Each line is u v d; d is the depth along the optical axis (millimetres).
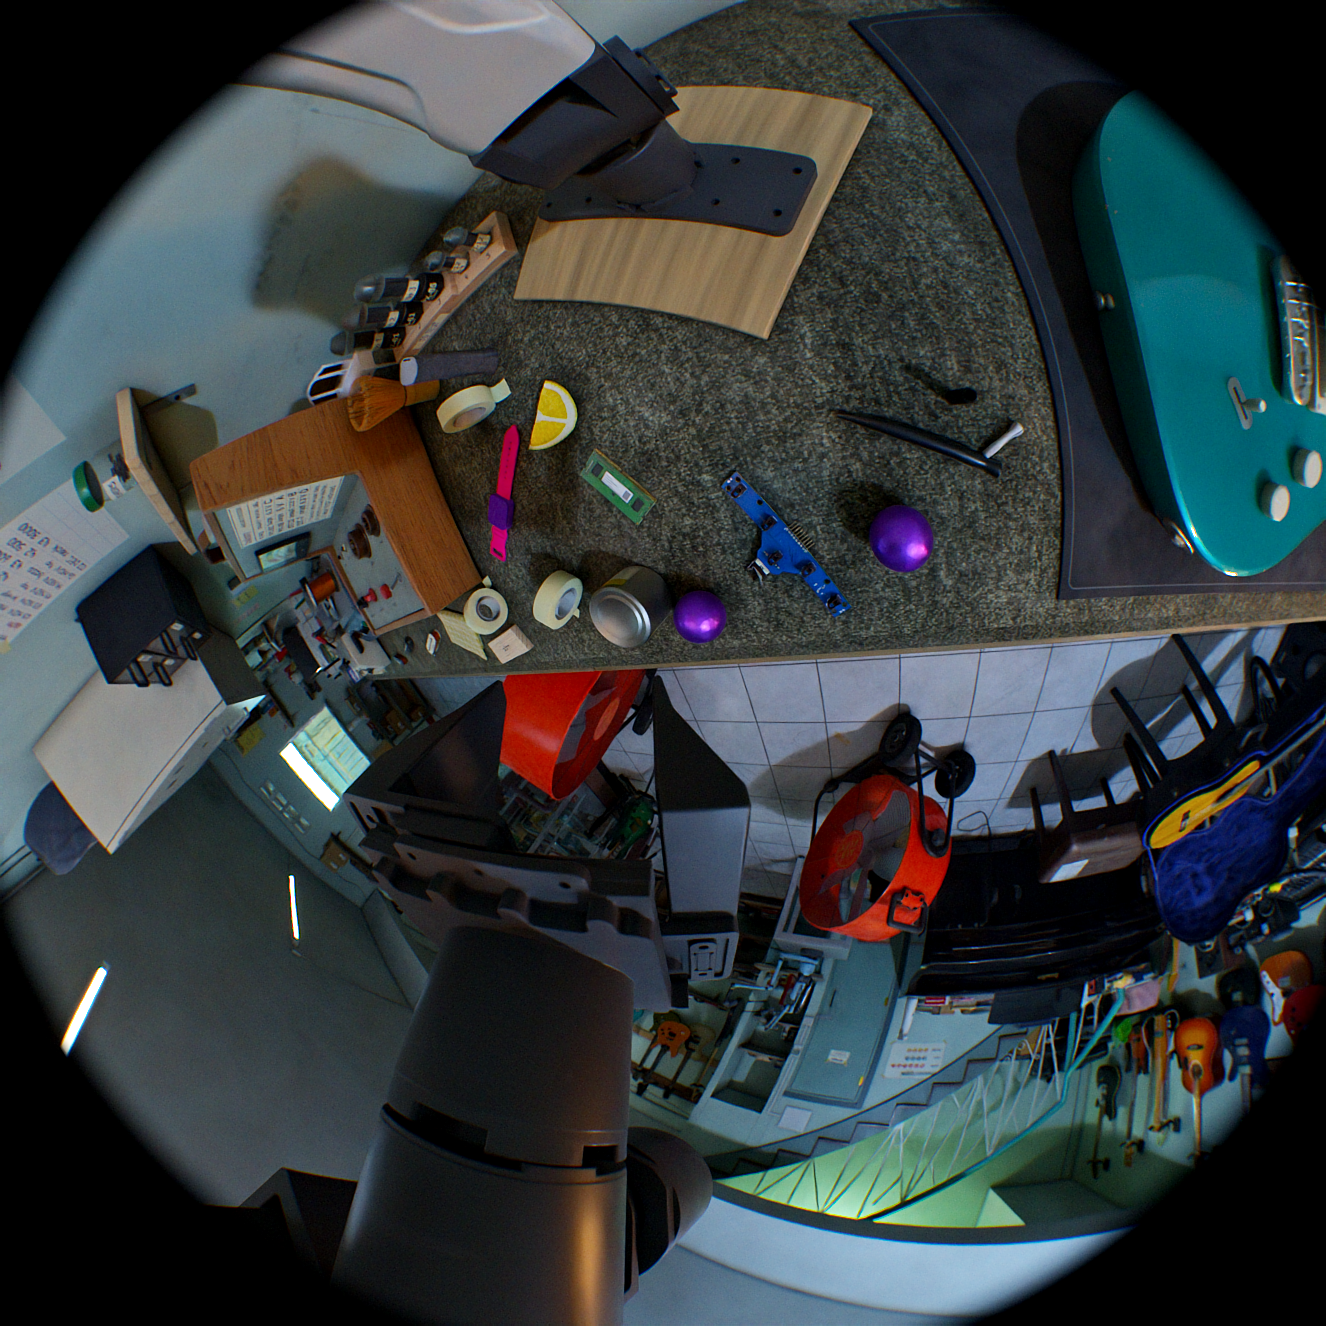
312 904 1569
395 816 72
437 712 3742
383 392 194
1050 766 955
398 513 294
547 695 889
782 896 2838
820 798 1600
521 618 428
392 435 266
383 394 205
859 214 75
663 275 141
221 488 102
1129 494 84
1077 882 777
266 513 184
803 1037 1464
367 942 1899
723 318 153
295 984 578
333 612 595
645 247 128
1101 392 64
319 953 1068
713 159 62
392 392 212
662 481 253
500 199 100
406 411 273
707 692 1545
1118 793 767
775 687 1376
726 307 148
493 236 123
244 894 752
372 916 2377
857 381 156
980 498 161
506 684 901
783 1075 1221
